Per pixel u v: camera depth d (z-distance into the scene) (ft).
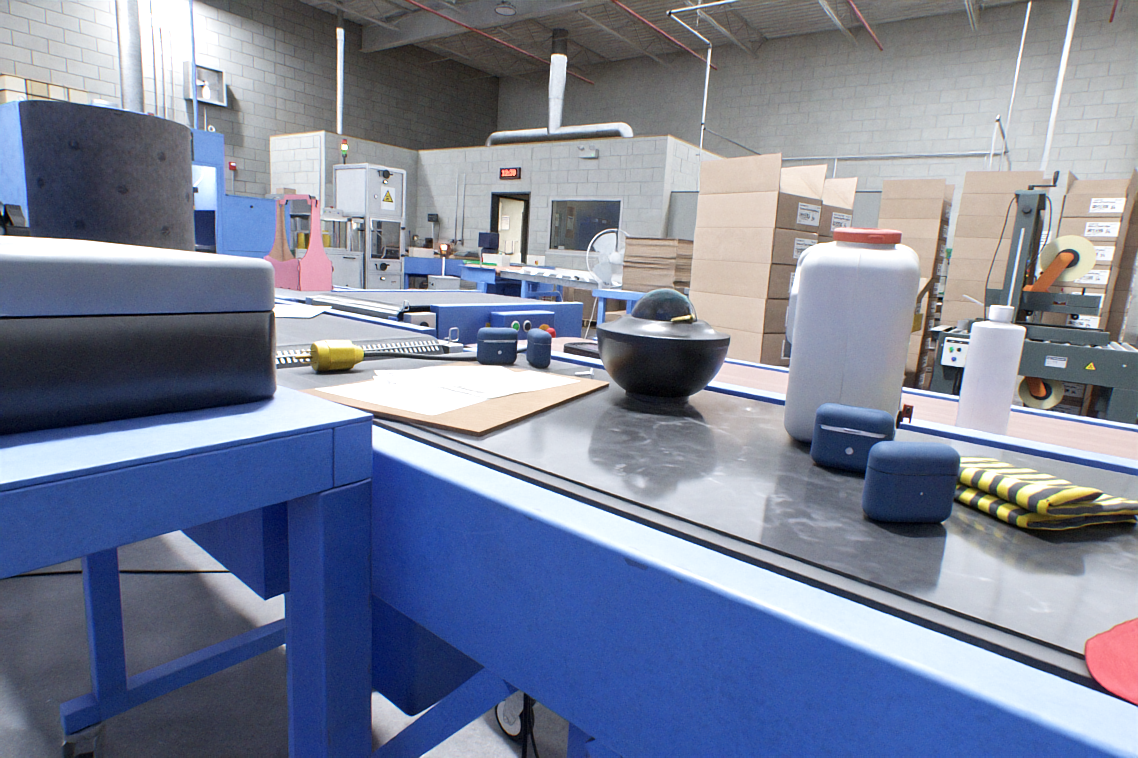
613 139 33.431
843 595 1.023
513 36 39.628
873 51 37.951
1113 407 11.053
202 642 5.283
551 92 42.876
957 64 35.604
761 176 8.942
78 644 5.152
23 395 1.087
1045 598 1.015
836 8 33.555
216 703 4.603
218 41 36.689
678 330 2.157
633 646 1.094
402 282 27.195
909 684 0.811
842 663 0.864
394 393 2.083
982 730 0.763
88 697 3.717
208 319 1.302
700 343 2.120
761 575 1.023
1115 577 1.107
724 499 1.366
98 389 1.171
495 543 1.295
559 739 4.488
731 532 1.197
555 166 35.780
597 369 2.879
